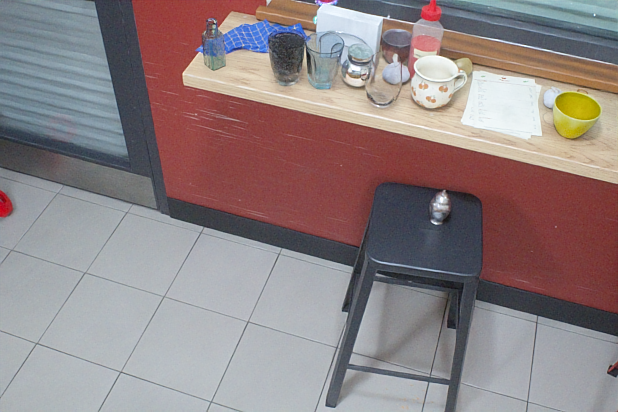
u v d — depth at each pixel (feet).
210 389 6.565
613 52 5.142
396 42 5.270
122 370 6.668
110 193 8.183
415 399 6.570
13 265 7.518
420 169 6.363
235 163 7.097
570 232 6.338
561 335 7.137
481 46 5.304
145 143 7.328
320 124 6.350
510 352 6.975
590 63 5.202
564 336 7.130
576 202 6.062
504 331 7.152
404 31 5.195
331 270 7.645
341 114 4.895
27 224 7.950
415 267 5.006
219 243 7.861
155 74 6.546
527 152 4.623
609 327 7.074
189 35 6.076
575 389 6.694
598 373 6.827
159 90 6.683
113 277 7.461
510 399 6.599
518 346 7.028
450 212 5.402
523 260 6.797
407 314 7.264
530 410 6.522
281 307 7.272
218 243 7.861
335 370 6.132
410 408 6.502
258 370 6.733
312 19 5.489
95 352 6.795
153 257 7.679
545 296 7.045
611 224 6.115
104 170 7.894
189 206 7.824
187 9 5.878
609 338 7.126
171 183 7.668
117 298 7.268
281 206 7.358
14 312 7.085
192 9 5.861
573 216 6.189
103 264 7.581
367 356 6.900
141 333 6.975
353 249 7.456
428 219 5.341
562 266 6.687
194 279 7.488
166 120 6.958
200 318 7.133
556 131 4.768
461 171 6.225
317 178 6.877
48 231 7.888
